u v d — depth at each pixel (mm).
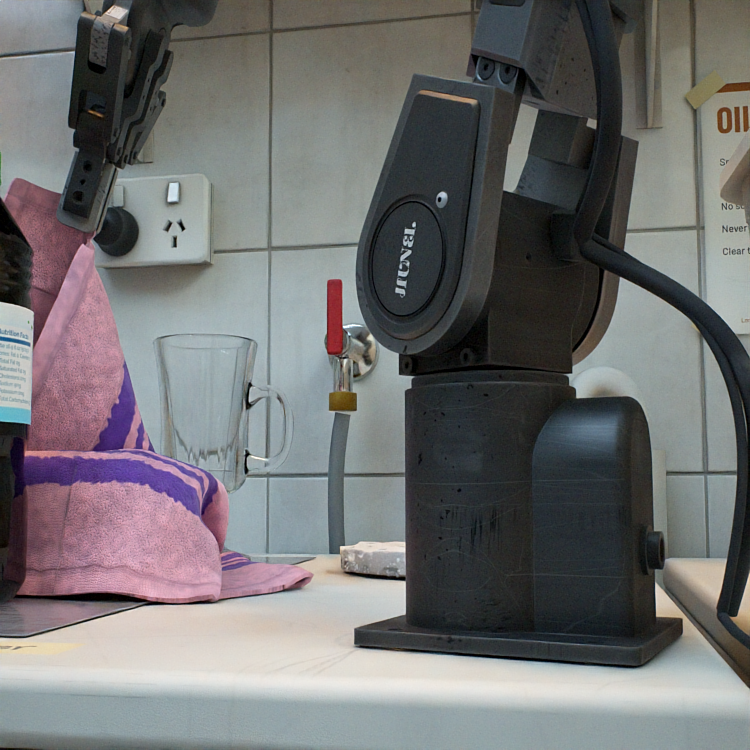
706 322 332
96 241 960
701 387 906
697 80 927
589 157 384
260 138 1005
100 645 360
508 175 954
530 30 343
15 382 478
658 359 913
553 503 342
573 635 336
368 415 960
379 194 372
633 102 937
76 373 550
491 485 345
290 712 297
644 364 915
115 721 307
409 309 353
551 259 362
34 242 562
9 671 318
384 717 291
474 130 335
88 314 554
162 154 1024
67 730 310
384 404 958
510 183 953
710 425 899
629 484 335
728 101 917
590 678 295
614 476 334
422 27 982
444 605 348
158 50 553
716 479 895
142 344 1011
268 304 991
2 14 1073
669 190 924
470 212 336
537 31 343
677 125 927
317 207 987
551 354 369
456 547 347
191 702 303
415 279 351
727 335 329
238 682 303
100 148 552
